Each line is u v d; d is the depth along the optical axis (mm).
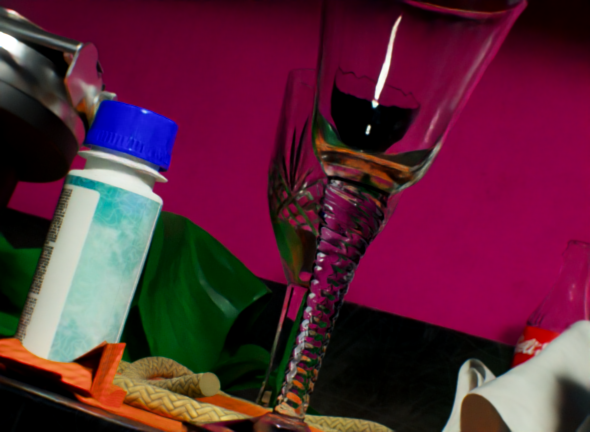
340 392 1140
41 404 452
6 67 681
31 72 687
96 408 470
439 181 1174
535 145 1147
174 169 1280
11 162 730
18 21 683
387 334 1135
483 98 1174
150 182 506
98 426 442
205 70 1291
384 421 1119
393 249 1176
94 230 491
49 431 449
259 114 1258
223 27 1294
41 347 487
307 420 726
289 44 1262
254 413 613
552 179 1134
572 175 1128
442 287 1151
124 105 500
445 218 1164
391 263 1174
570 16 1159
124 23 1340
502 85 1170
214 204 1255
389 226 1183
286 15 1270
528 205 1137
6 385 460
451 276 1150
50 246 496
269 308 1183
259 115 1257
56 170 734
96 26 1353
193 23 1308
